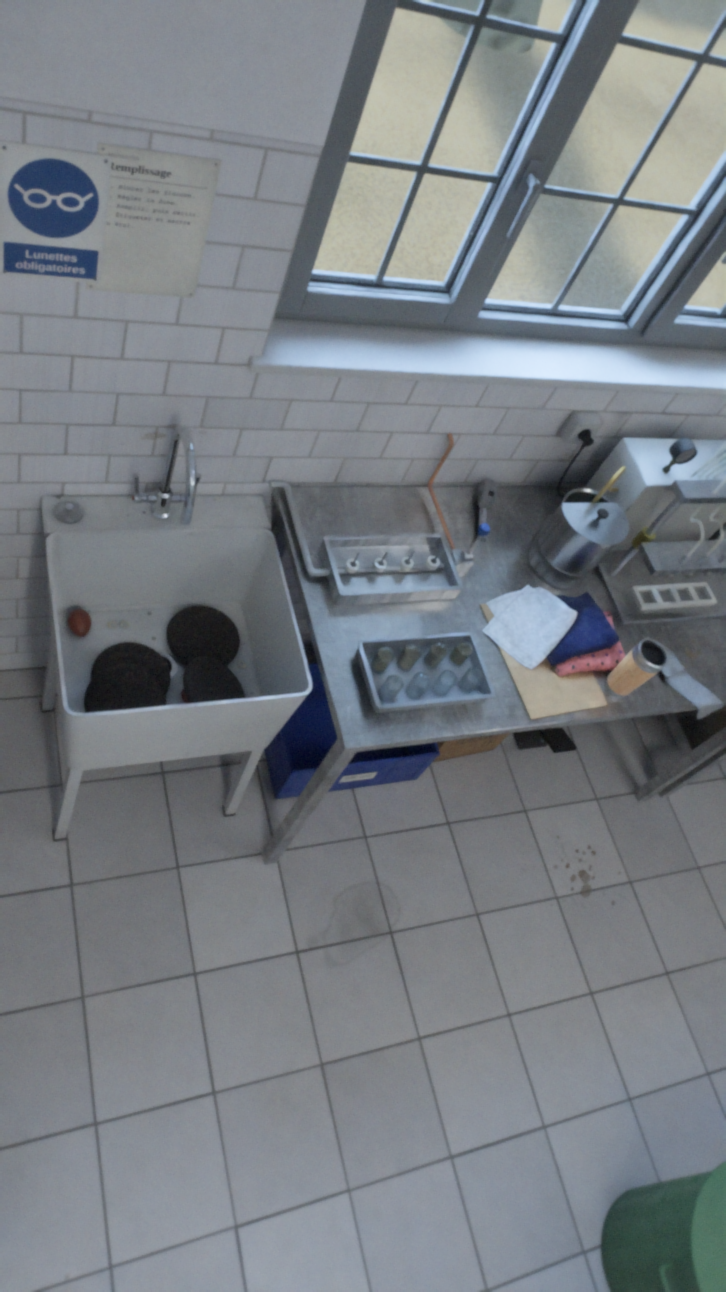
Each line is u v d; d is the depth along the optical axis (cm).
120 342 186.4
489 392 229.2
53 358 185.5
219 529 229.3
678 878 315.6
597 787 326.5
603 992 284.2
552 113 178.8
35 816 261.4
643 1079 272.7
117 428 206.9
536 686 226.7
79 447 208.9
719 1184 213.6
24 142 147.3
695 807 334.8
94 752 210.4
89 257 167.4
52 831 259.7
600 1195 251.1
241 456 226.1
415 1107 249.2
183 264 174.1
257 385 206.6
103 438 208.4
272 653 234.2
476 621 233.0
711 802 338.3
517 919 289.0
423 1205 236.7
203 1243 218.1
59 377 190.1
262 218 170.3
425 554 238.8
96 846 261.9
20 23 132.6
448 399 227.5
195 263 174.6
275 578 231.3
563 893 299.0
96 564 227.0
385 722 208.0
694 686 243.1
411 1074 253.6
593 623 235.6
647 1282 222.0
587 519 234.2
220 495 235.7
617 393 243.0
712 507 255.1
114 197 158.9
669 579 262.2
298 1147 235.4
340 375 207.0
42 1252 208.1
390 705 206.2
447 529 242.9
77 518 217.4
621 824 320.8
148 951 250.6
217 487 233.7
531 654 229.8
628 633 247.0
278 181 164.7
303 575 224.3
